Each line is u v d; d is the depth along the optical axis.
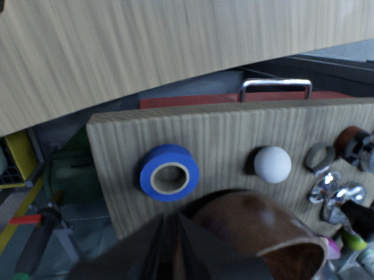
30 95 0.232
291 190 0.283
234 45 0.262
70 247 0.416
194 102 0.310
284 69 0.701
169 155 0.185
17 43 0.203
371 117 0.257
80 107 0.255
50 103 0.243
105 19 0.215
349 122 0.249
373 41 1.165
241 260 0.058
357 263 0.520
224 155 0.223
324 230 0.381
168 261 0.297
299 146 0.245
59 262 0.568
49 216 0.340
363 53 1.192
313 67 0.561
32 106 0.239
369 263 0.445
